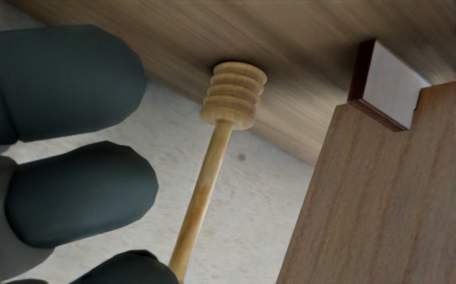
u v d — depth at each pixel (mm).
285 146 289
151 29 186
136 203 114
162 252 243
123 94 93
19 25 195
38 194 106
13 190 105
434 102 172
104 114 94
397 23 155
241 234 280
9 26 193
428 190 157
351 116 197
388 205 165
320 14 158
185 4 166
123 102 94
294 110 236
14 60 84
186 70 214
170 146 246
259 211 290
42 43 87
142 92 98
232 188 275
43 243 112
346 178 183
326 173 191
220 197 269
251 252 286
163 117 243
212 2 162
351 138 191
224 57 197
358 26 160
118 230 226
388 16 152
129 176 112
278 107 235
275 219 299
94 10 180
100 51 89
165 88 243
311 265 175
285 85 211
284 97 223
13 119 87
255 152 287
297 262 180
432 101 172
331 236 175
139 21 182
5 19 192
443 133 163
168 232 245
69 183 108
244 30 175
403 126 171
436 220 150
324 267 171
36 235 108
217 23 174
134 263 123
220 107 192
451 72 177
